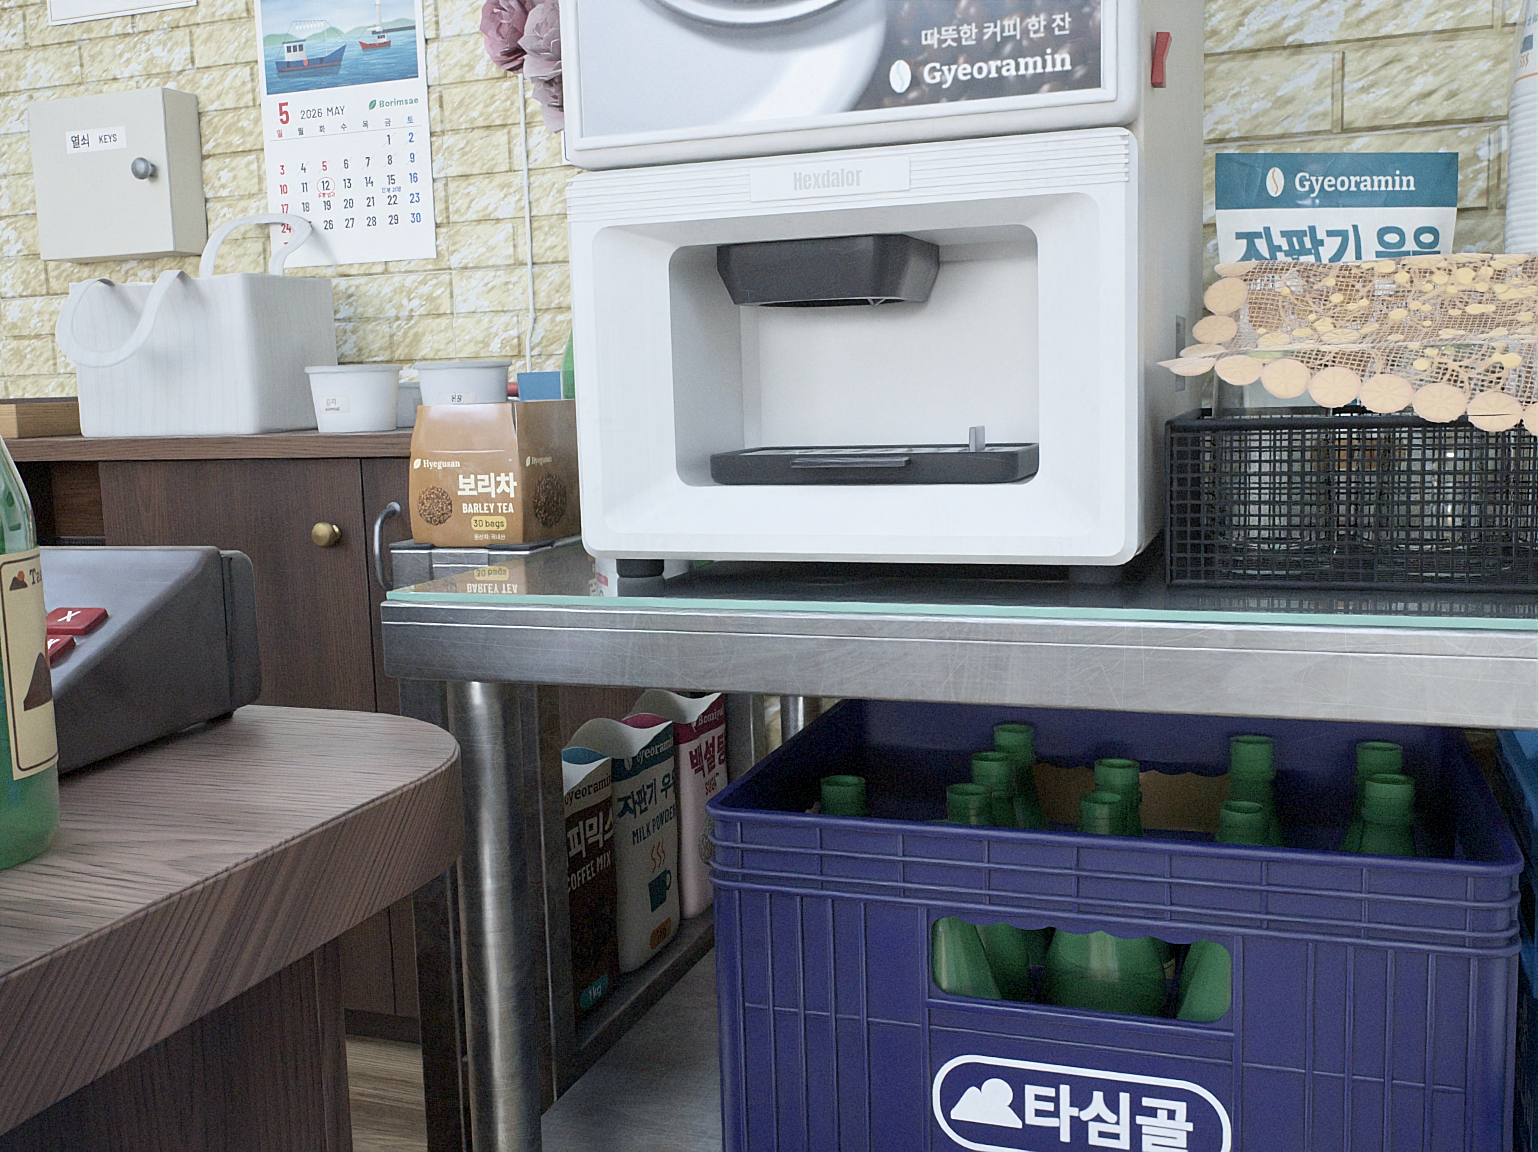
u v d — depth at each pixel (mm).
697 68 725
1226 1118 672
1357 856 636
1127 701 643
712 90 724
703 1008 1061
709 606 709
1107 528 686
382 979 2018
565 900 998
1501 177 1142
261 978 503
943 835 695
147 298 2066
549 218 2198
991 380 820
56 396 2554
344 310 2332
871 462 739
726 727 1345
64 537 2471
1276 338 750
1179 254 890
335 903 541
